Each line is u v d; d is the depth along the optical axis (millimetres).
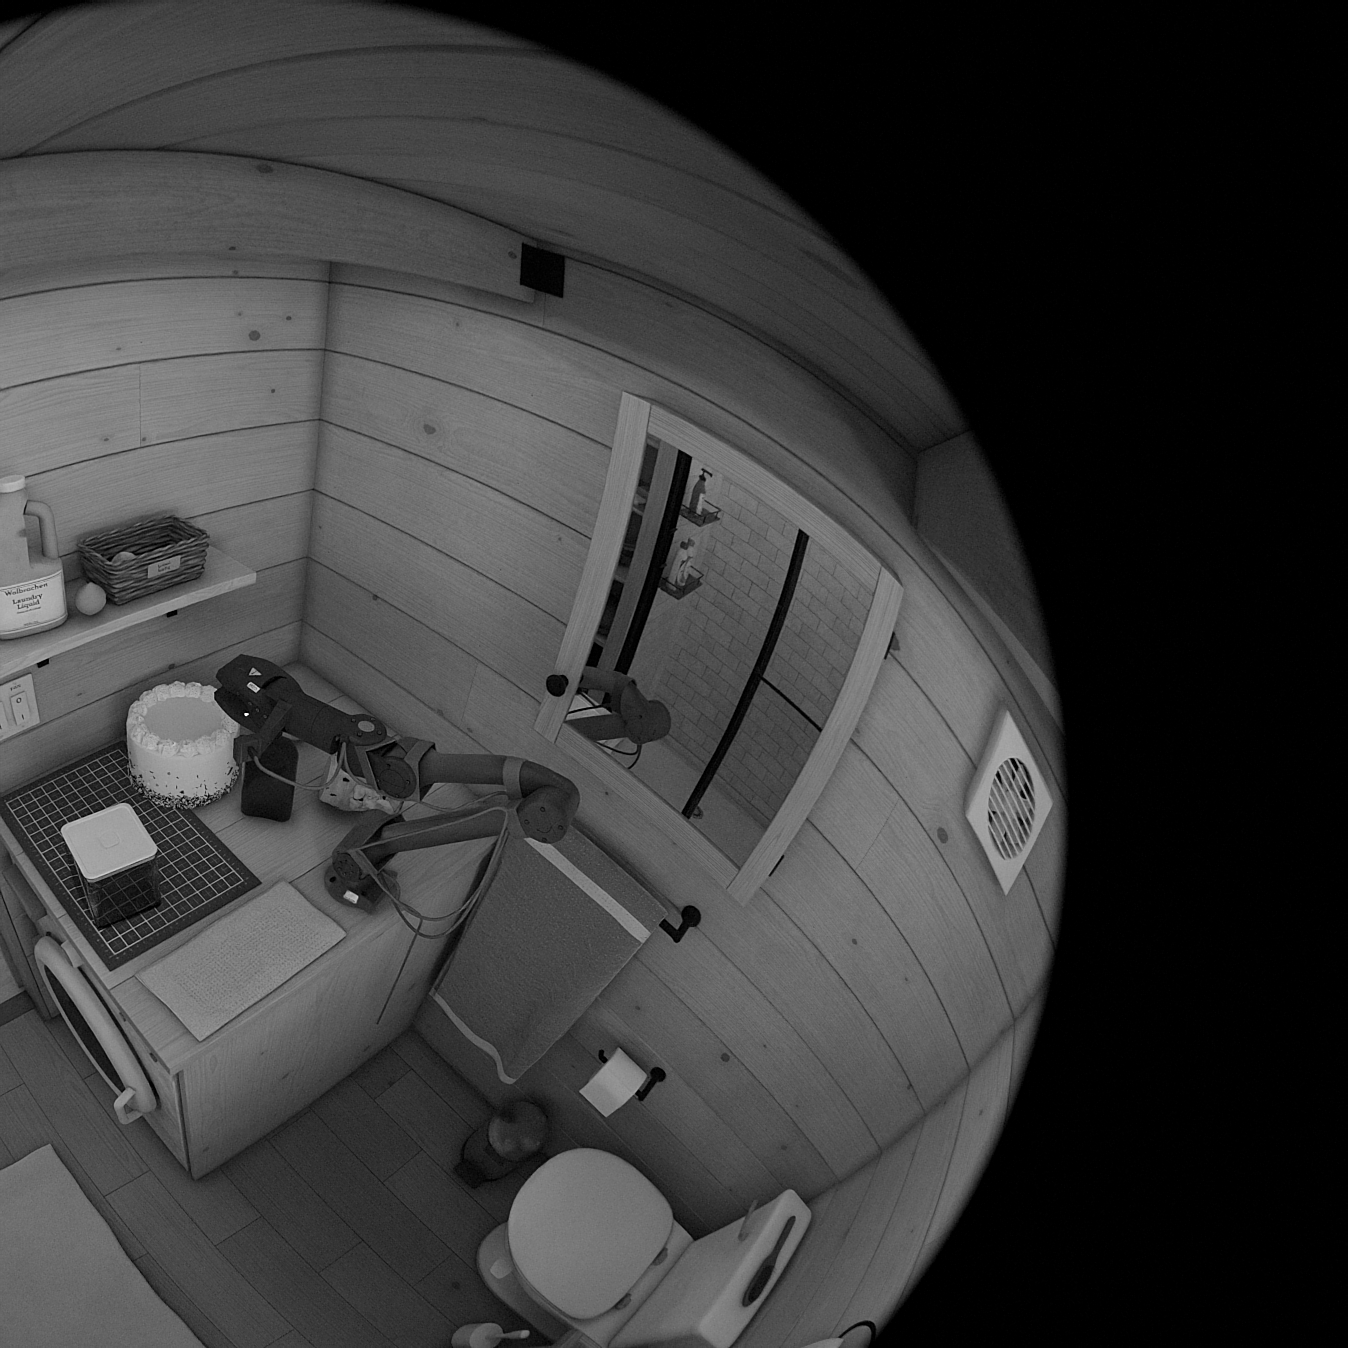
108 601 1088
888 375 133
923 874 521
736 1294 628
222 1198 1615
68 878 1200
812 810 730
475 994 1494
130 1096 1300
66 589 1117
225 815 1317
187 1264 1474
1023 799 225
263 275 912
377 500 1227
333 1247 1515
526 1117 1514
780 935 846
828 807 699
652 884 1078
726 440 579
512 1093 1687
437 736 1404
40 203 330
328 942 1124
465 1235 1517
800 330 251
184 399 1029
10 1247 1447
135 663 1362
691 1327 636
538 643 1089
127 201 370
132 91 148
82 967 1318
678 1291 851
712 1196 1102
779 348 402
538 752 1197
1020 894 246
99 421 967
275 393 1124
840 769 659
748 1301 589
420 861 1256
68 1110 1768
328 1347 1296
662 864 1043
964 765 392
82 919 1143
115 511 1107
